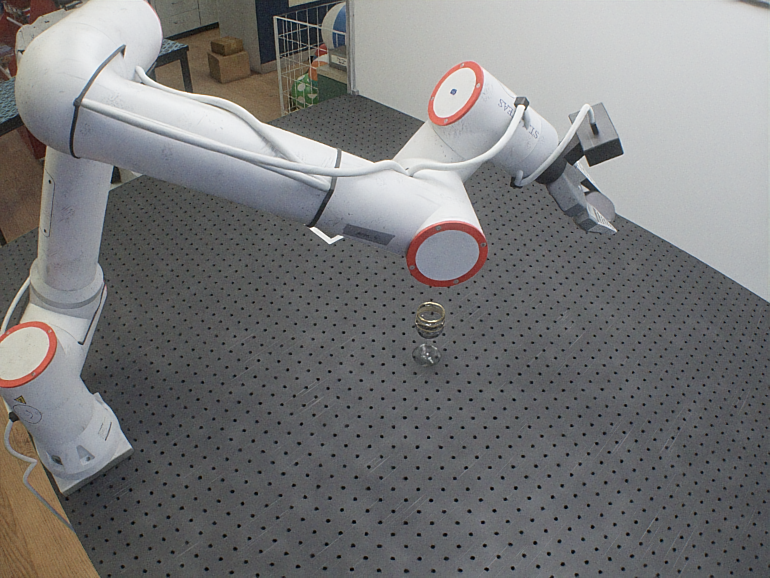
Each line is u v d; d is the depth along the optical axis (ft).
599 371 2.922
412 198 1.618
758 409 2.663
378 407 2.755
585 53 3.588
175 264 3.577
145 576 2.022
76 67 1.241
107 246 3.731
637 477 2.412
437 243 1.645
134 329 3.124
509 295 3.379
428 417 2.721
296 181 1.484
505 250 3.713
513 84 4.219
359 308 3.284
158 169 1.394
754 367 2.901
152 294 3.355
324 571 2.108
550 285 3.452
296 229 3.871
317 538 2.223
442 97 1.830
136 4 1.637
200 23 17.158
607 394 2.801
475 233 1.633
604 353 3.020
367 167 1.541
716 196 3.344
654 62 3.217
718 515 2.205
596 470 2.458
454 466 2.501
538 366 2.955
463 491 2.402
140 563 2.066
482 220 3.971
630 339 3.099
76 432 2.198
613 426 2.645
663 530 2.185
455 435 2.631
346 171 1.480
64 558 4.494
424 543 2.212
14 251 3.704
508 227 3.913
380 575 2.100
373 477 2.458
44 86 1.213
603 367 2.943
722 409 2.684
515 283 3.463
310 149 1.512
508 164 1.937
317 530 2.252
